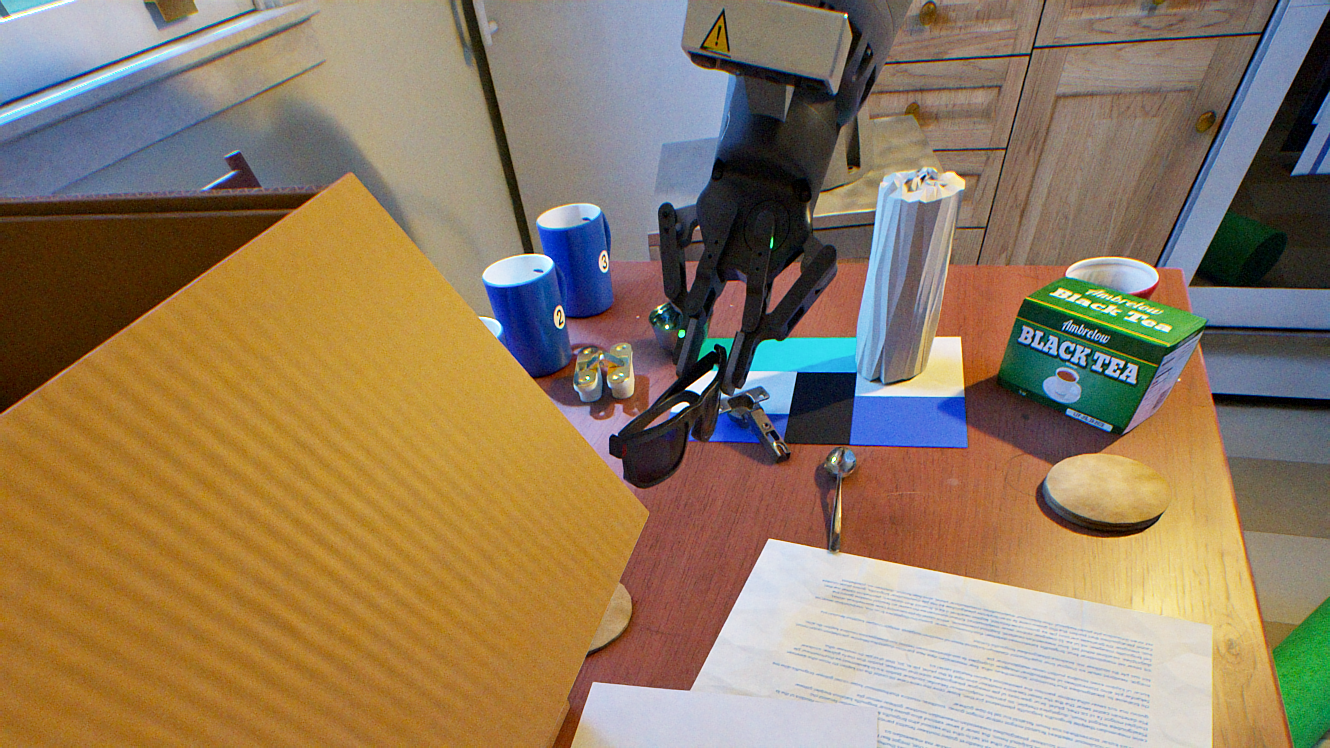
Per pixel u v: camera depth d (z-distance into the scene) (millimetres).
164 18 942
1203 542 493
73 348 300
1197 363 623
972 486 556
